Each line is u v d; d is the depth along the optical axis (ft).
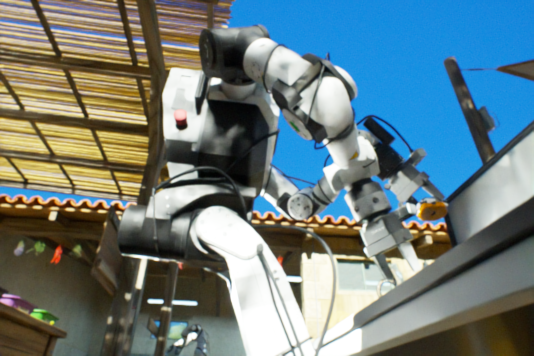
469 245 1.121
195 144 2.723
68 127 10.807
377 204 2.587
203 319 33.068
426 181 3.028
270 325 2.189
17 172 13.202
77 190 13.681
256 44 2.429
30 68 8.933
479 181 5.169
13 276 19.181
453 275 1.234
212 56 2.545
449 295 1.256
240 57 2.527
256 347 2.116
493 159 4.781
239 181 2.776
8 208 16.571
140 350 31.170
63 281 25.080
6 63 8.881
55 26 7.835
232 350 31.892
